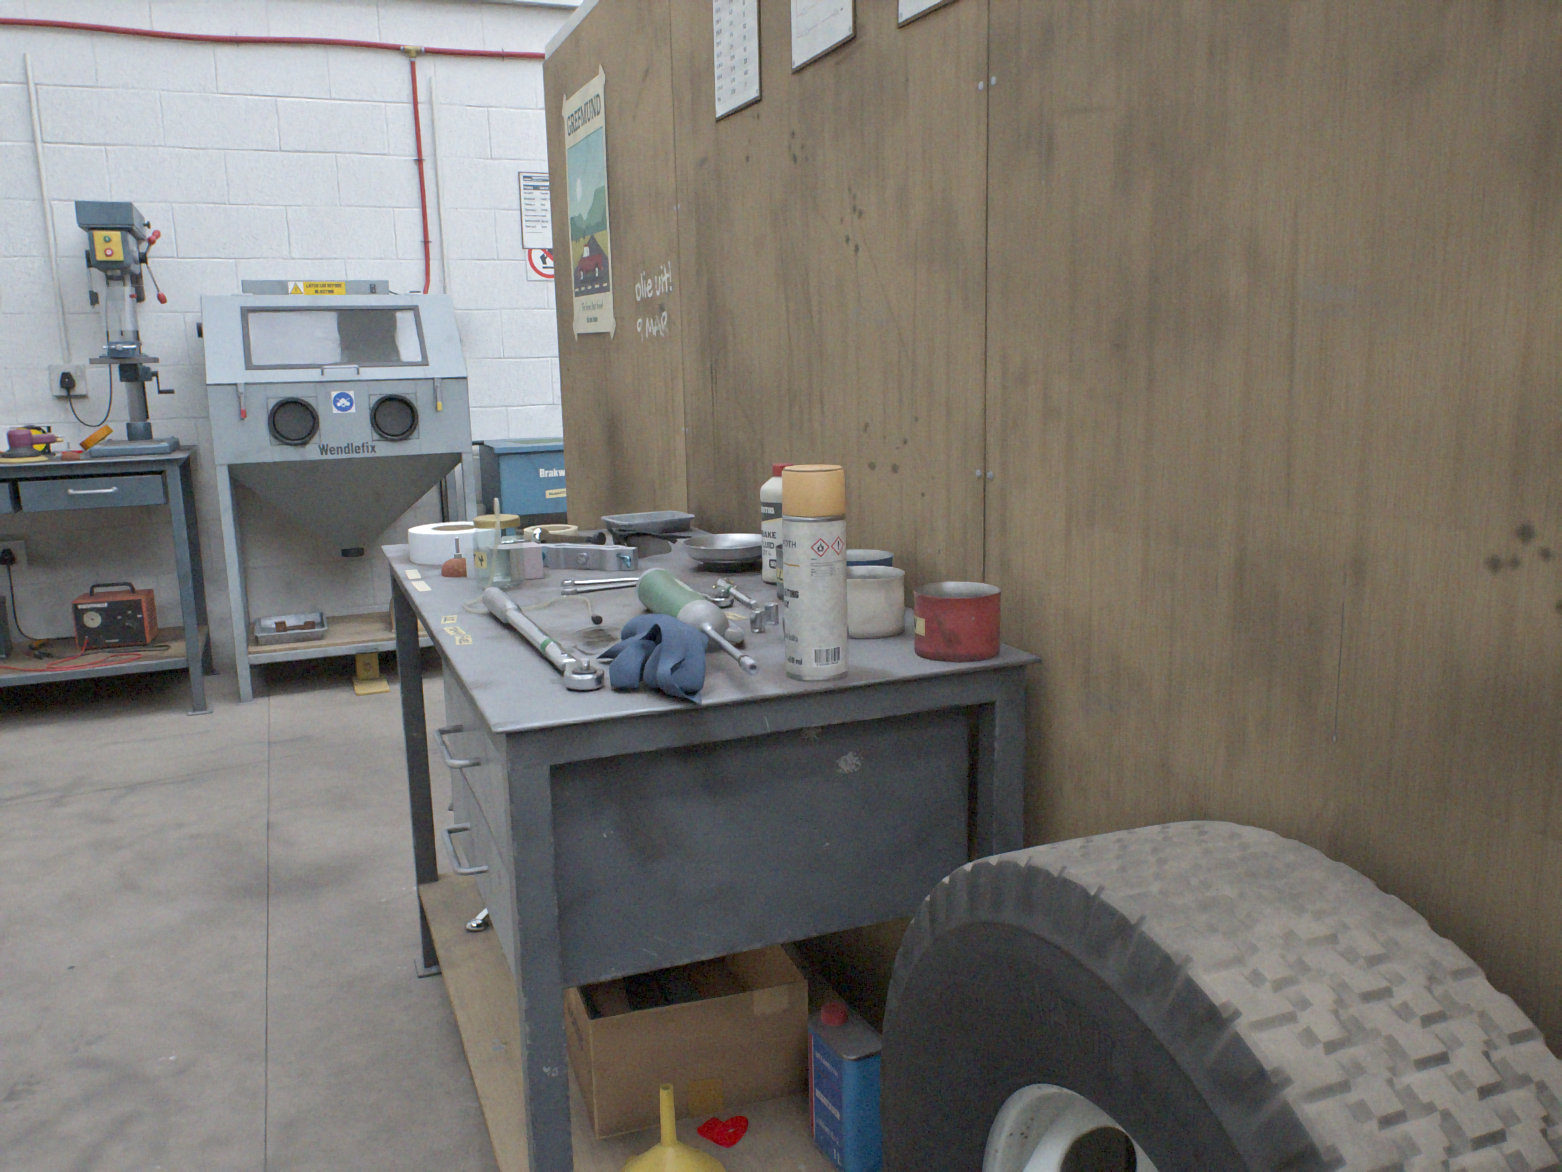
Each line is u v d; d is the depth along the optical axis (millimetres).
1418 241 891
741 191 2120
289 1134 1941
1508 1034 783
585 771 1245
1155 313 1162
